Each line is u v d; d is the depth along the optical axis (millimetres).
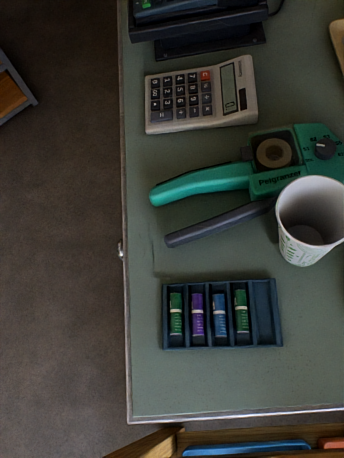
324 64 604
